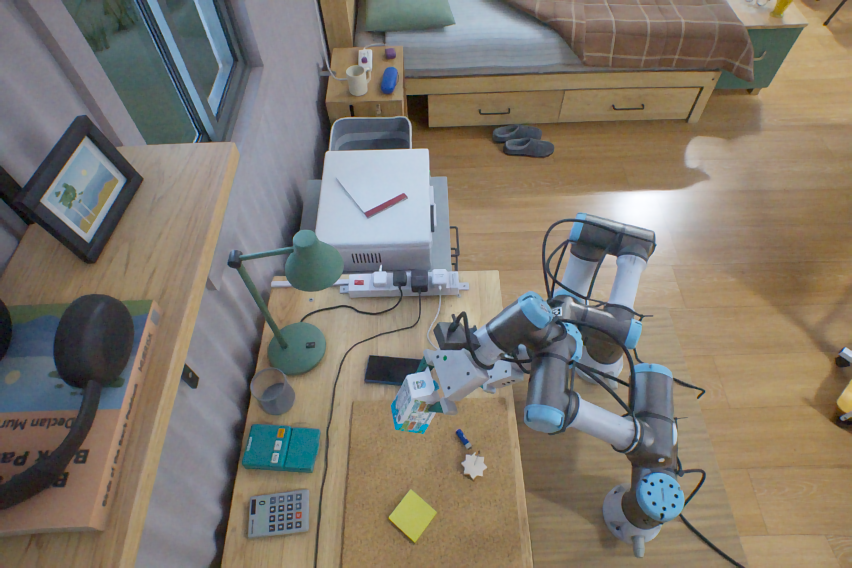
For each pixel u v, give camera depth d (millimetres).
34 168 642
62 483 415
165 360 501
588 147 2817
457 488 1149
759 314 2219
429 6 2420
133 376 471
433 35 2469
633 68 2614
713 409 1995
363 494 1148
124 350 457
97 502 408
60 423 443
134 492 433
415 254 1584
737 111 2957
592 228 1126
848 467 1859
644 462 862
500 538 1092
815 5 3555
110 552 407
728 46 2454
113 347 441
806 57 3236
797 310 2225
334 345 1358
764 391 2028
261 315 1453
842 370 2066
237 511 1139
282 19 1749
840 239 2432
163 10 1020
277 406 1266
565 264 2391
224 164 650
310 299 1436
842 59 3209
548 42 2468
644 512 1011
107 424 442
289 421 1248
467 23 2522
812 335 2157
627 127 2898
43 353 481
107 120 767
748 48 2443
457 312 1404
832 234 2450
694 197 2598
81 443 415
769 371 2074
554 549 1144
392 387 1288
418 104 3059
